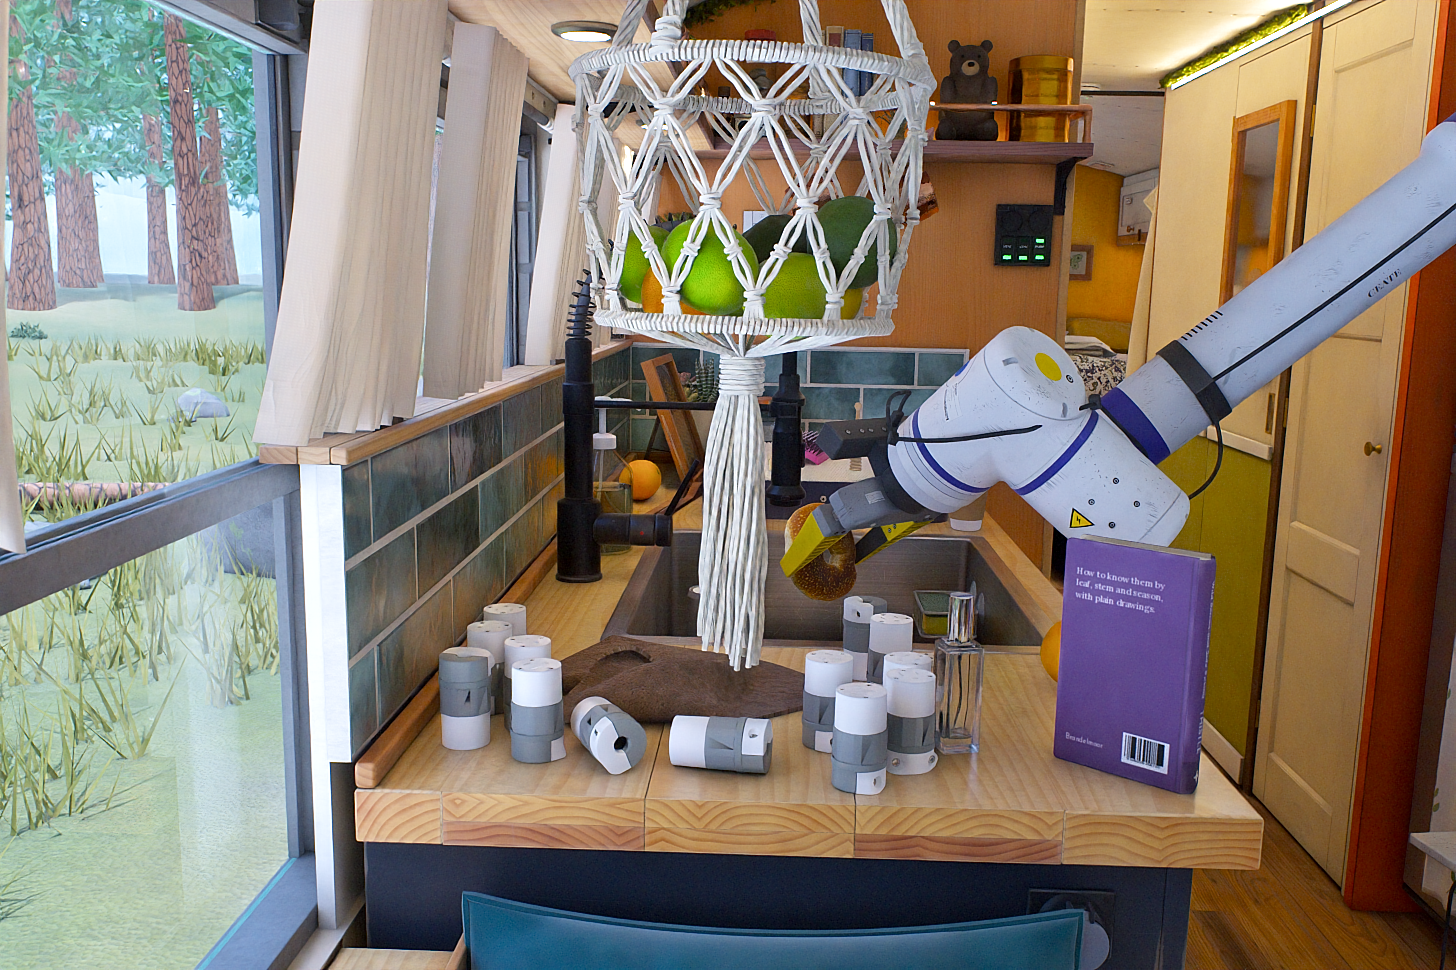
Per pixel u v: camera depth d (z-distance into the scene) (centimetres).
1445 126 117.9
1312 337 119.8
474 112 100.2
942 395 113.3
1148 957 90.8
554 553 159.0
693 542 182.4
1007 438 109.3
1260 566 318.0
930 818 88.0
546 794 88.8
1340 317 119.4
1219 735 341.8
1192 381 120.1
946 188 242.0
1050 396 106.9
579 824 88.9
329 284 72.8
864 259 84.7
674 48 79.2
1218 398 120.4
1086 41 353.0
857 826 88.3
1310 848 286.7
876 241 87.4
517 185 165.7
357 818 89.4
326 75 71.6
